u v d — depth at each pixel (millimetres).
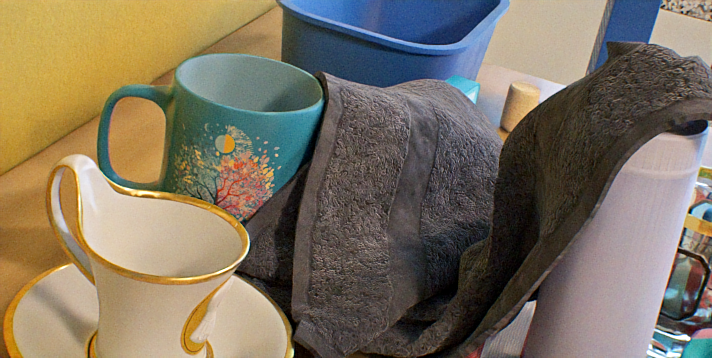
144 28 816
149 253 540
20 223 633
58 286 547
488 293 558
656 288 529
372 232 606
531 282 516
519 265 572
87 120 774
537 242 520
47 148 722
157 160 735
